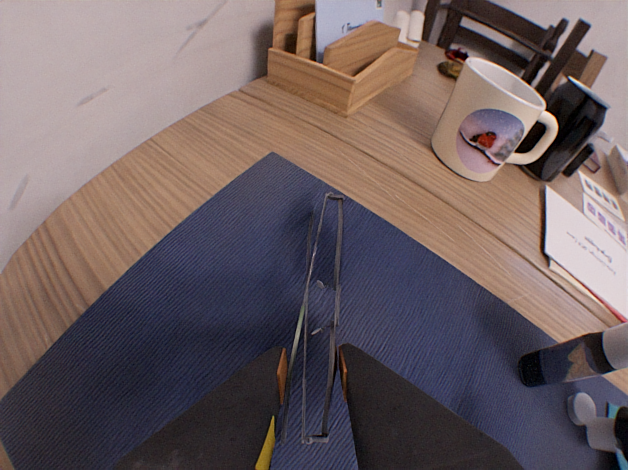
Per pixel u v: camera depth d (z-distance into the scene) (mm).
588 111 173
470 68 177
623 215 267
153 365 120
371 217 192
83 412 97
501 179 248
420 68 390
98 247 156
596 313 169
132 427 100
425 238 192
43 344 113
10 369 99
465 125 202
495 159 208
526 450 107
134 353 122
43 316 122
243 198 189
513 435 113
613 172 338
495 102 170
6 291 124
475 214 213
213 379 122
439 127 236
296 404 121
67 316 127
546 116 184
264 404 72
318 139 239
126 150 237
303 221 184
